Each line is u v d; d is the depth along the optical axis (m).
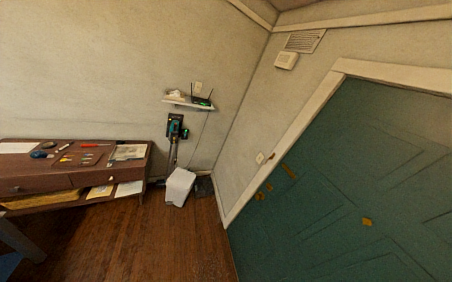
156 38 0.854
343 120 0.599
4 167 0.715
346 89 0.602
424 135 0.407
